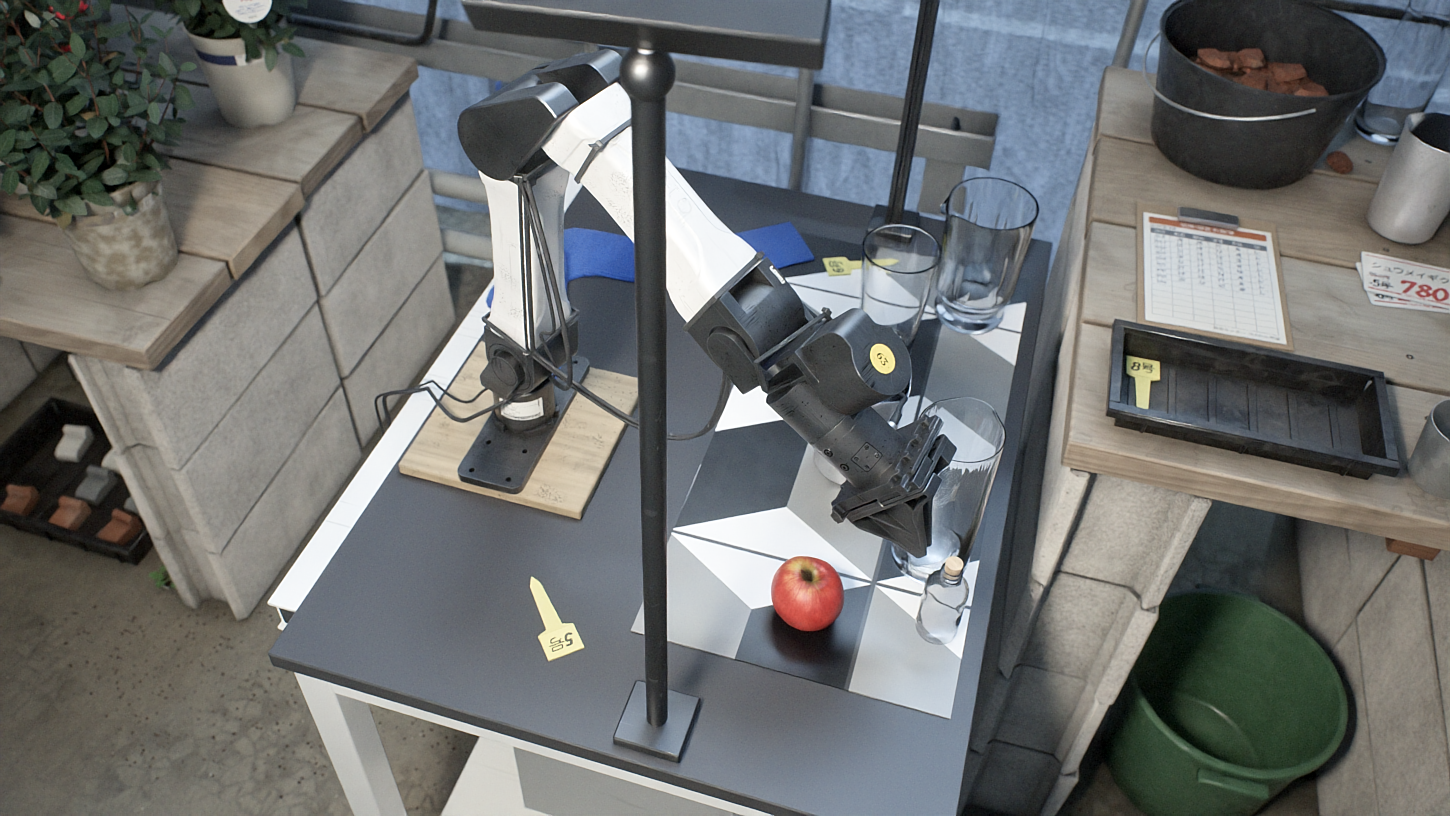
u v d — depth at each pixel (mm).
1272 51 1562
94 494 2062
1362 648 1715
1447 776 1390
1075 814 1732
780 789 978
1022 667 1473
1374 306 1325
